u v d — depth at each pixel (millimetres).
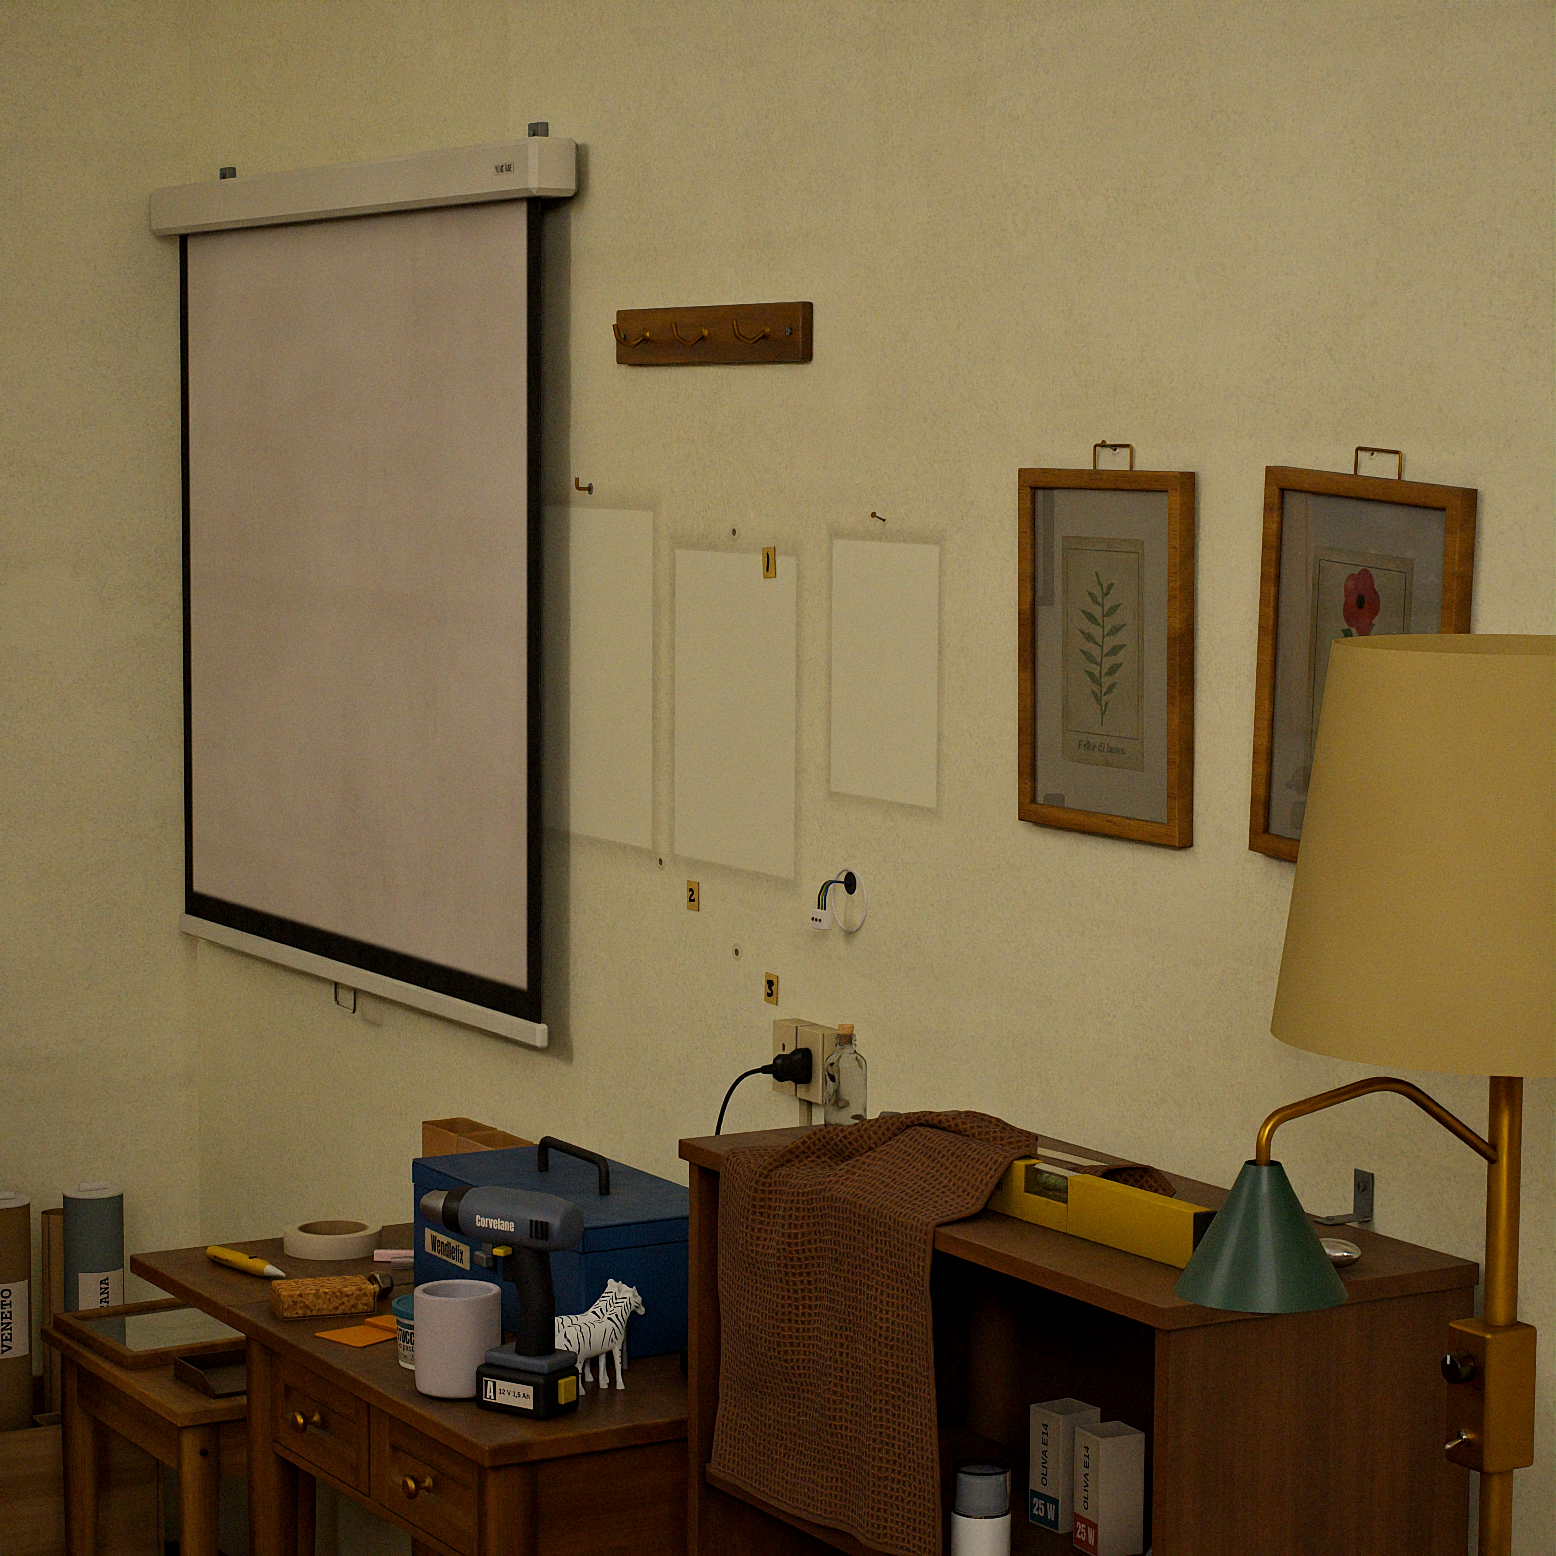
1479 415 2946
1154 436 3317
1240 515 3215
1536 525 2895
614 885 4238
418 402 4526
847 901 3802
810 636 3843
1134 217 3329
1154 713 3317
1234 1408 2839
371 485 4654
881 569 3718
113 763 5260
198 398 5135
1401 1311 2916
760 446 3914
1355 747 2481
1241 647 3222
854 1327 3173
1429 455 3000
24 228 5129
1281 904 3189
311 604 4830
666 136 4060
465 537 4429
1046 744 3465
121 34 5176
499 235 4318
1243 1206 2445
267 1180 5159
